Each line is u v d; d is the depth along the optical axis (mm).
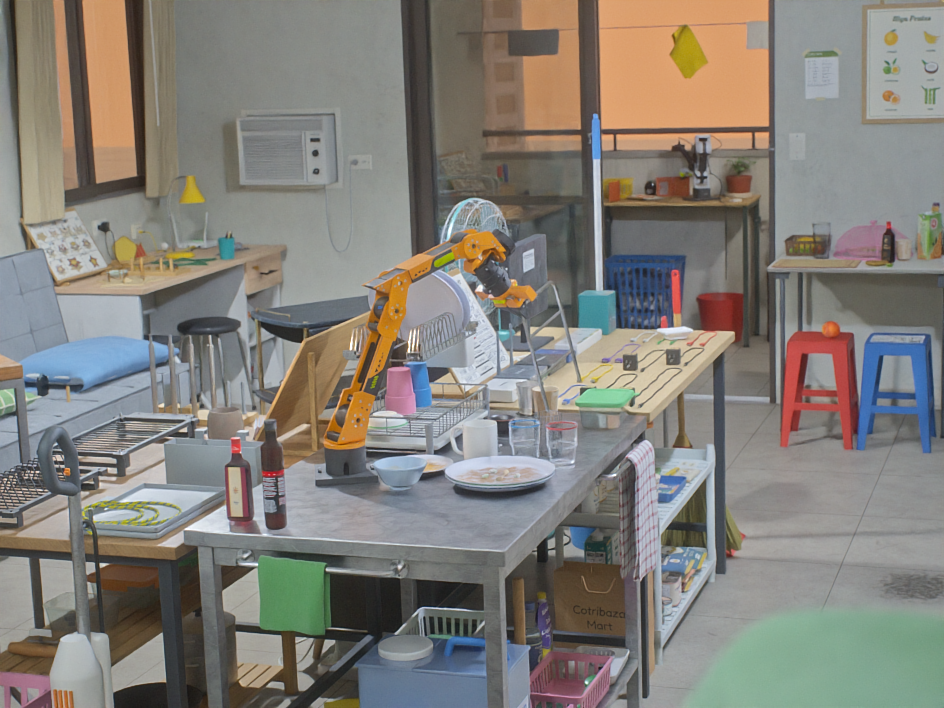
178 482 4164
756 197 9783
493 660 3496
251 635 5373
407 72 8564
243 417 4788
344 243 8848
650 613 4923
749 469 7107
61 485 3442
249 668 4898
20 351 7281
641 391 4808
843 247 8048
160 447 4554
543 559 5985
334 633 4887
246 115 8880
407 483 3879
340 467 3977
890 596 5511
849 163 7968
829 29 7885
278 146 8717
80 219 8089
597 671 4407
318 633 3540
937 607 5394
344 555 3538
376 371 3995
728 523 5889
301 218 8898
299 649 5236
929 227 7583
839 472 7010
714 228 10048
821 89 7945
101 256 8084
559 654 4437
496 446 4085
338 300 7153
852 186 7983
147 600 4439
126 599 4453
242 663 4940
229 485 3673
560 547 5030
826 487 6797
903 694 619
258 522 3680
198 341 8723
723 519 5751
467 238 4071
